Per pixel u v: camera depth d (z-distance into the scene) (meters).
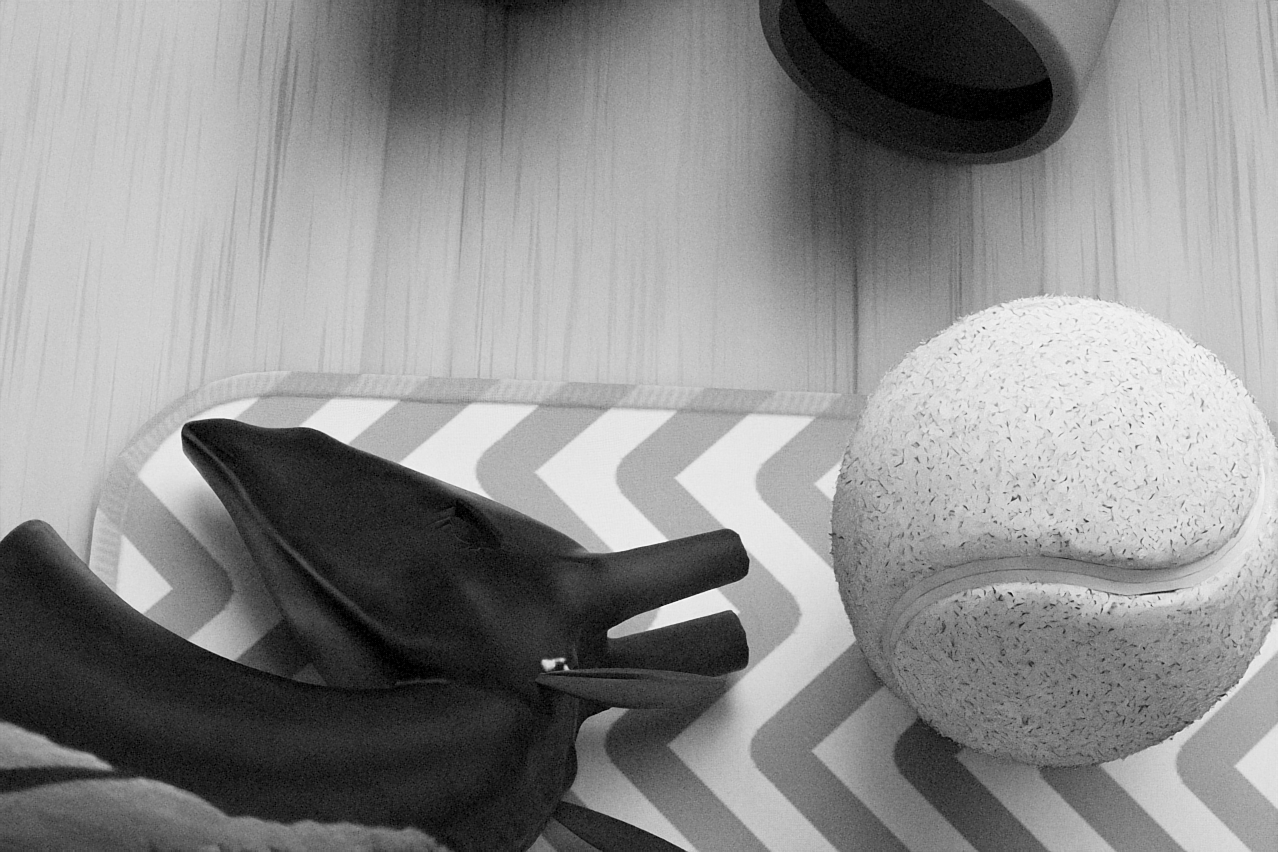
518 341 0.486
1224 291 0.490
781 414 0.478
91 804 0.406
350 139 0.500
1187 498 0.403
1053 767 0.433
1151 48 0.508
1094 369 0.408
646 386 0.480
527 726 0.419
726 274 0.491
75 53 0.507
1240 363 0.485
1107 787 0.455
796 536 0.470
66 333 0.487
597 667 0.445
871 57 0.489
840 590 0.436
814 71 0.491
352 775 0.409
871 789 0.455
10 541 0.423
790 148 0.500
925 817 0.454
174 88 0.504
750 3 0.510
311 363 0.485
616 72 0.505
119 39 0.508
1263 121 0.503
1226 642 0.412
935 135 0.494
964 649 0.411
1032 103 0.482
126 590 0.467
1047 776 0.456
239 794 0.407
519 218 0.495
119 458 0.475
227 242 0.493
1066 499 0.401
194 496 0.473
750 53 0.507
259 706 0.414
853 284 0.490
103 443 0.480
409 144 0.500
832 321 0.488
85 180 0.497
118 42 0.507
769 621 0.465
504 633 0.421
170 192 0.496
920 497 0.411
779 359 0.485
